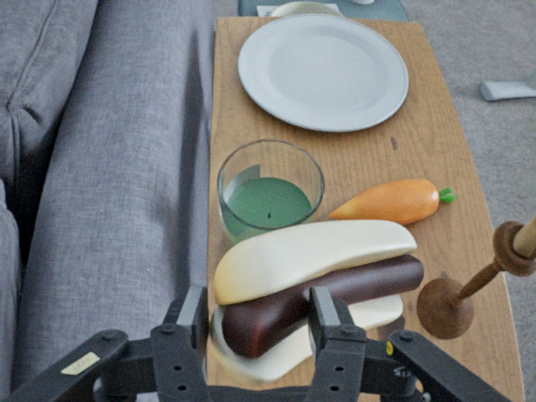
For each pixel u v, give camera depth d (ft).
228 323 0.518
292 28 1.744
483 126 4.264
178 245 1.427
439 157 1.496
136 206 1.188
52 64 1.218
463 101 4.426
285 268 0.522
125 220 1.156
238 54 1.735
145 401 0.969
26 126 1.208
